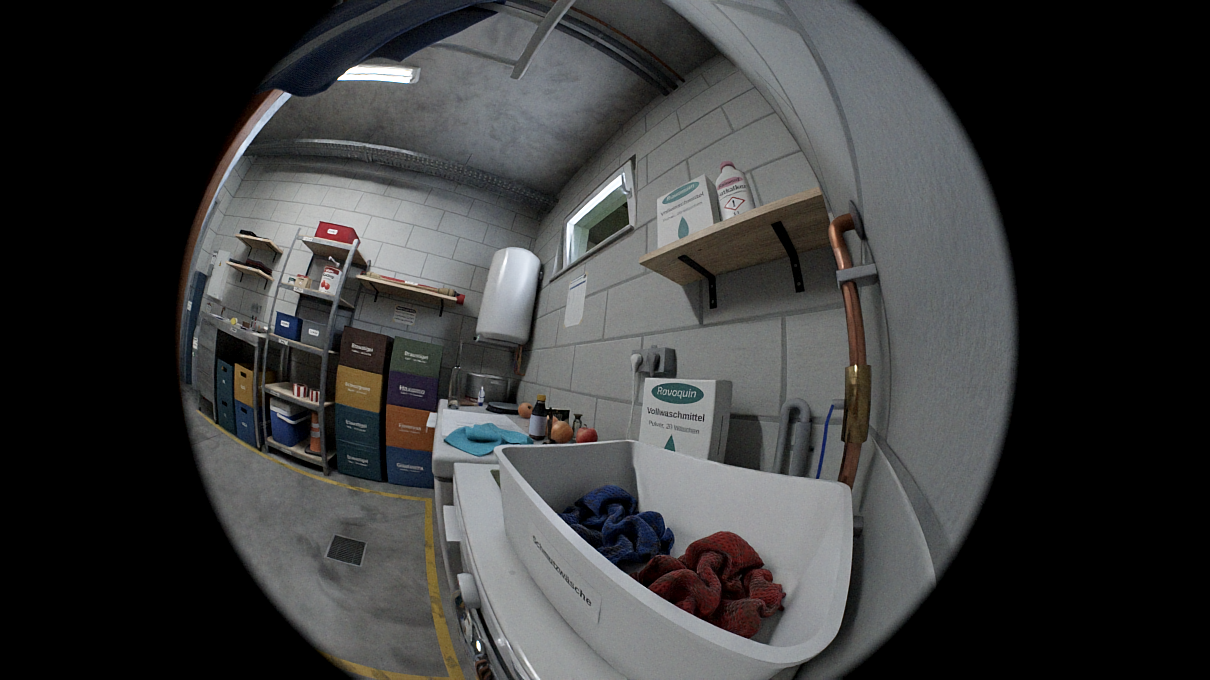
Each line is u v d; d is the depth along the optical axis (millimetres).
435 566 641
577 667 54
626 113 1285
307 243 921
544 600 128
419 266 1802
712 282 670
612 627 69
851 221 161
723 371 598
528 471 269
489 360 2133
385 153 1213
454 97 1026
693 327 712
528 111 1282
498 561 171
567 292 1513
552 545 128
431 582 524
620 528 222
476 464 435
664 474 305
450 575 350
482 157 1724
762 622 68
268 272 732
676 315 776
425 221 1830
